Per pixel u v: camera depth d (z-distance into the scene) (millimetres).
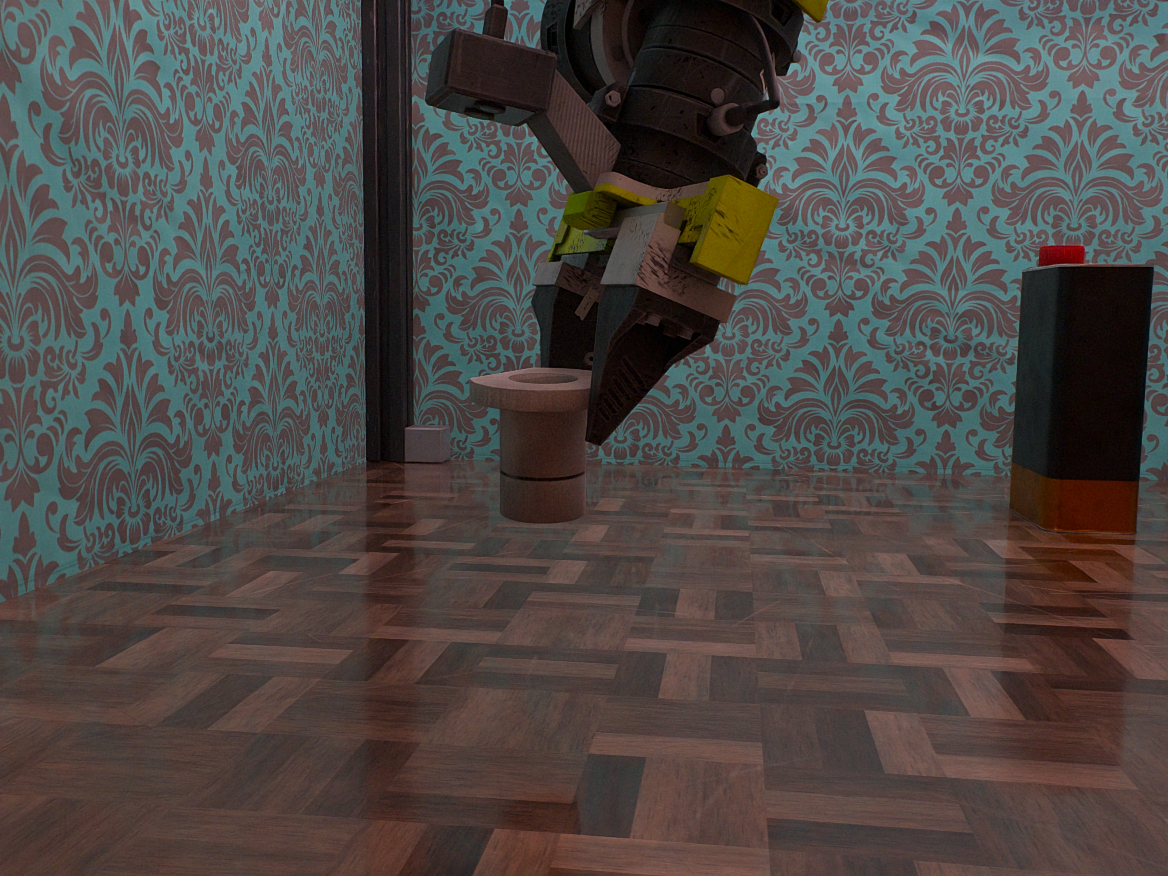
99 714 416
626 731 404
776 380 1110
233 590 603
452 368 1153
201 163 773
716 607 579
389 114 1094
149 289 709
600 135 445
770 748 390
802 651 504
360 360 1111
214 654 490
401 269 1110
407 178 1124
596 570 660
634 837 322
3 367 571
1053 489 798
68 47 619
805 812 340
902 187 1074
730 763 377
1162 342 1057
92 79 642
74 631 523
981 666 486
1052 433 796
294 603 577
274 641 510
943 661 492
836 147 1078
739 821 333
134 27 685
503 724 410
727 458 1124
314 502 886
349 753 381
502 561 681
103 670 467
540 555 699
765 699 440
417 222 1142
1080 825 334
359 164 1094
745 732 405
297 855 310
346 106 1054
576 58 504
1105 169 1048
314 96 974
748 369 1112
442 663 480
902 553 719
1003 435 1086
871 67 1066
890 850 317
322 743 390
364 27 1088
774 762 378
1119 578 657
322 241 1001
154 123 711
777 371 1109
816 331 1099
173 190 736
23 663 475
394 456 1130
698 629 538
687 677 466
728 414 1120
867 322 1092
